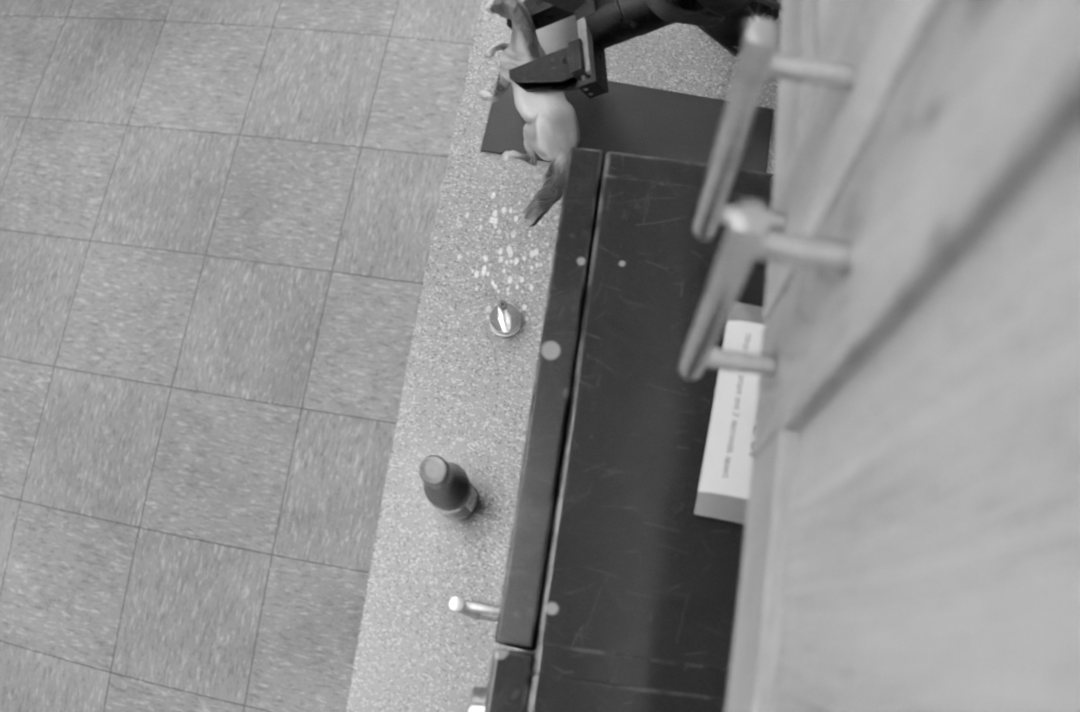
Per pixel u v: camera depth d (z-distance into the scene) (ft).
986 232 0.718
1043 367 0.587
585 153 2.691
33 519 6.382
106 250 7.009
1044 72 0.568
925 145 0.821
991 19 0.672
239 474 6.458
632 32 2.941
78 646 6.103
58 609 6.183
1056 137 0.586
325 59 7.465
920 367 0.847
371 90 7.360
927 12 0.847
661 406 2.457
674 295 2.548
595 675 2.256
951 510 0.719
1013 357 0.639
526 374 3.518
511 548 2.363
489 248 3.674
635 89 3.859
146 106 7.394
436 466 2.806
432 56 7.440
